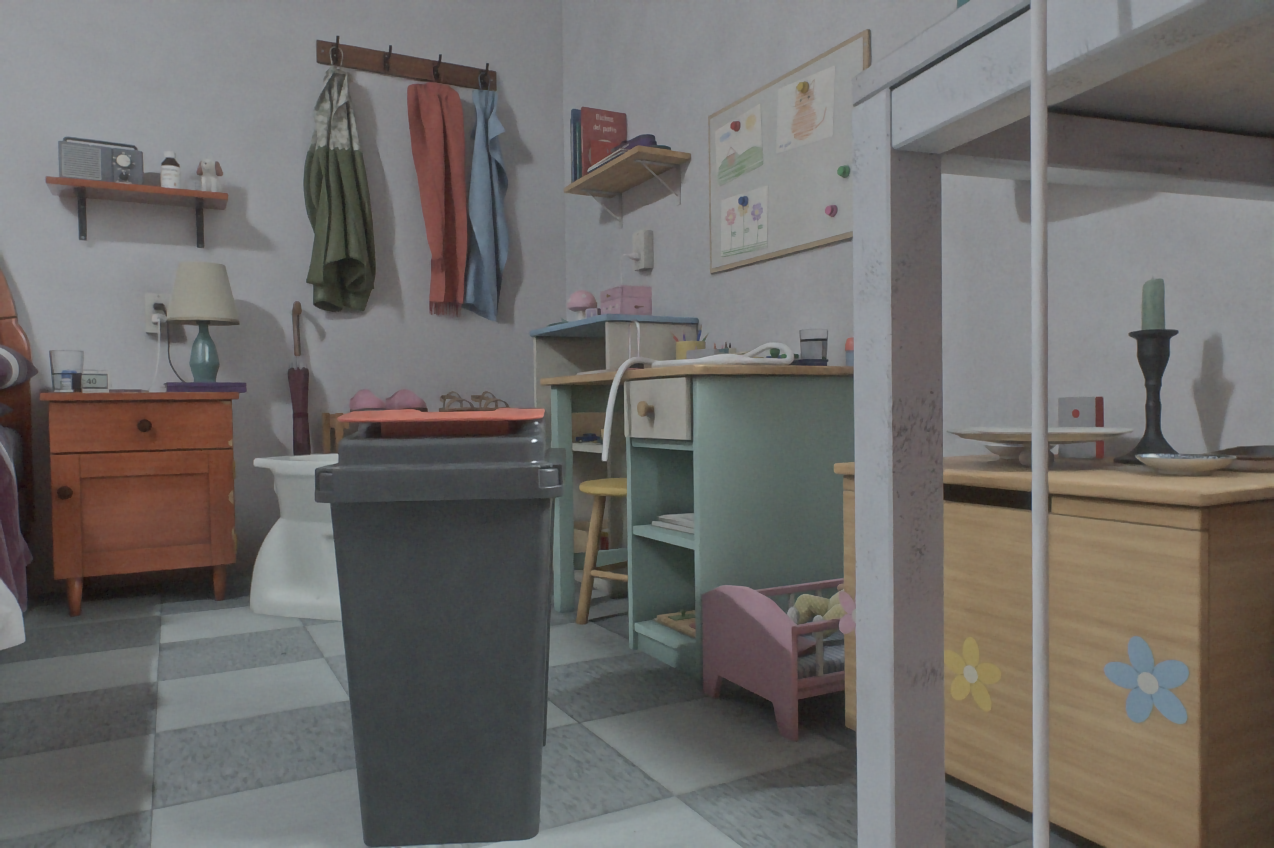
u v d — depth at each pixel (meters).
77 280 2.474
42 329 2.436
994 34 0.354
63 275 2.458
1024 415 1.492
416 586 0.973
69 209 2.462
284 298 2.735
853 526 1.249
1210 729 0.841
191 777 1.203
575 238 3.108
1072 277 1.407
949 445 1.637
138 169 2.438
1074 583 0.945
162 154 2.570
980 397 1.572
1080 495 0.925
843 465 1.248
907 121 0.410
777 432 1.641
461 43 2.993
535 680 0.996
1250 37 0.371
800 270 2.009
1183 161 0.485
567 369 2.770
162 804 1.121
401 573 0.971
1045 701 0.295
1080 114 0.467
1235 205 1.190
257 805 1.114
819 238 1.928
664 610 1.833
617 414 2.282
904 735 0.432
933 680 0.436
